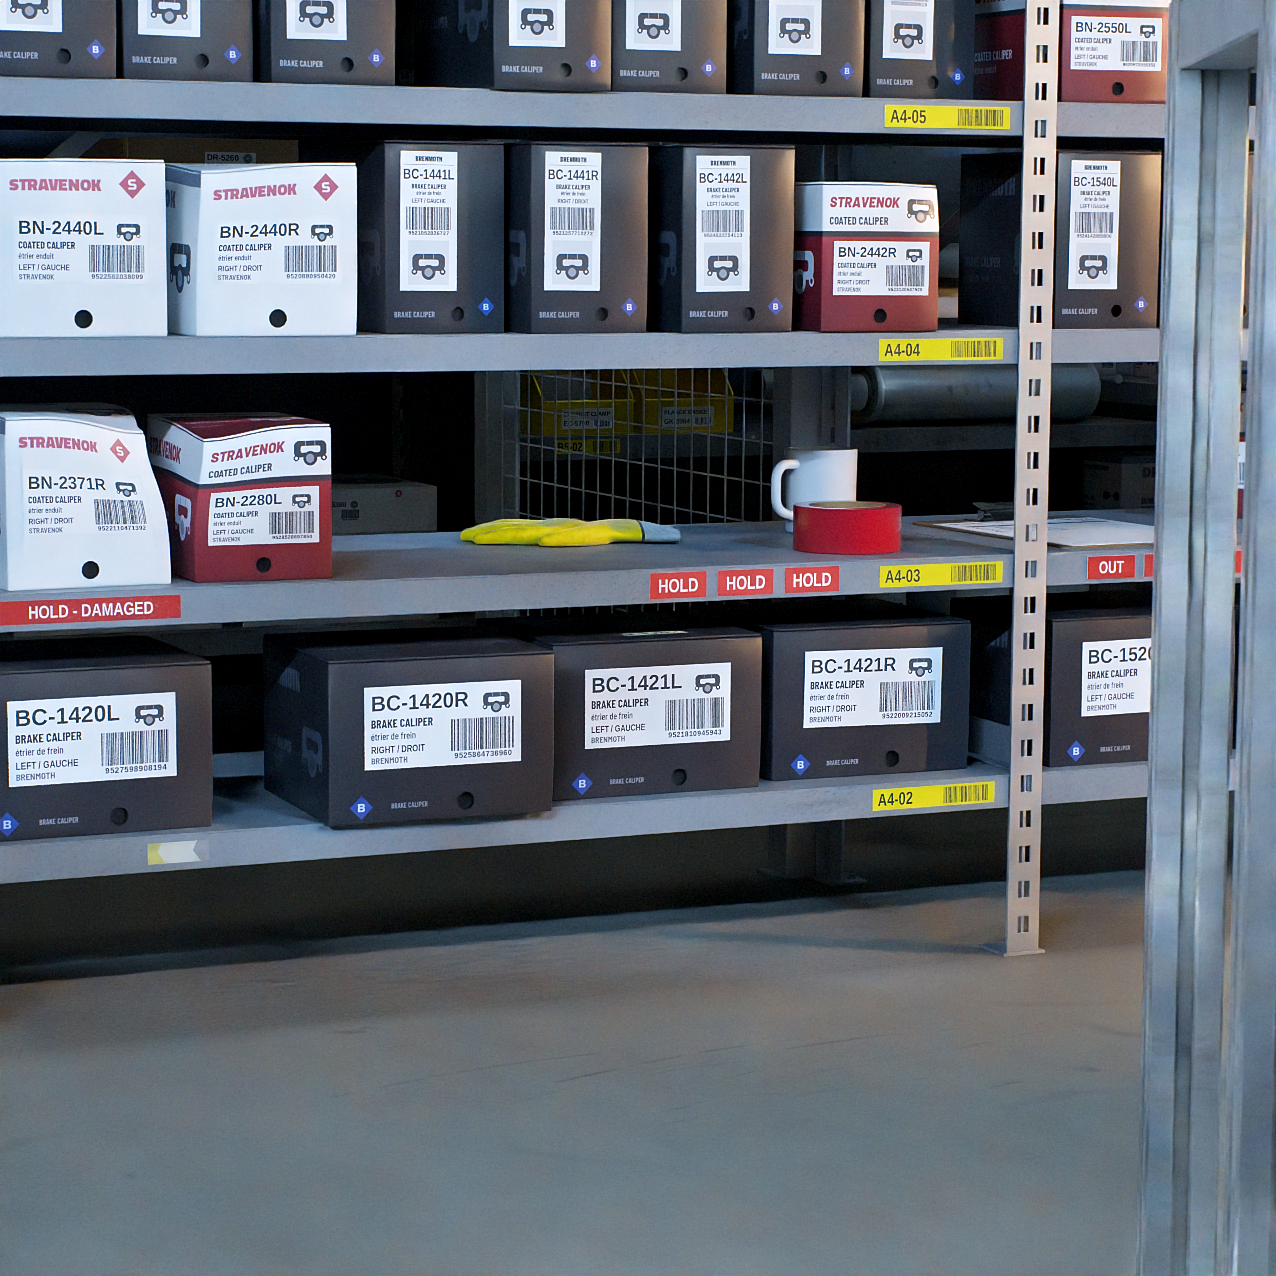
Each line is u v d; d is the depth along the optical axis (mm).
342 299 3079
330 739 3109
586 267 3177
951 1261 2433
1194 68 1701
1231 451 1737
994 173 3513
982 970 3390
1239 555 3522
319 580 3120
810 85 3250
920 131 3309
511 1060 3012
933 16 3354
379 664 3119
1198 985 1774
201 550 3087
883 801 3383
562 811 3237
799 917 3646
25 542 3012
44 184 2960
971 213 3564
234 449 3095
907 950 3482
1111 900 3749
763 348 3266
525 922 3611
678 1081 2941
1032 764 3446
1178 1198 1797
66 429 3022
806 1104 2866
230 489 3093
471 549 3430
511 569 3231
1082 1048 3069
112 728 3063
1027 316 3380
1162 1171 1788
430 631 3336
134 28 2985
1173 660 1753
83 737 3053
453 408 4969
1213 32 1550
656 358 3220
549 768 3200
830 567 3325
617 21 3173
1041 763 3450
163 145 4565
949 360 3353
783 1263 2426
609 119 3170
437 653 3160
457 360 3136
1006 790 3441
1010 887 3453
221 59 3020
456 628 3364
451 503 4996
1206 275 1733
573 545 3456
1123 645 3505
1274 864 1371
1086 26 3390
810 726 3395
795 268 3328
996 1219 2537
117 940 3510
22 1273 2395
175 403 5025
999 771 3460
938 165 5486
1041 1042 3091
